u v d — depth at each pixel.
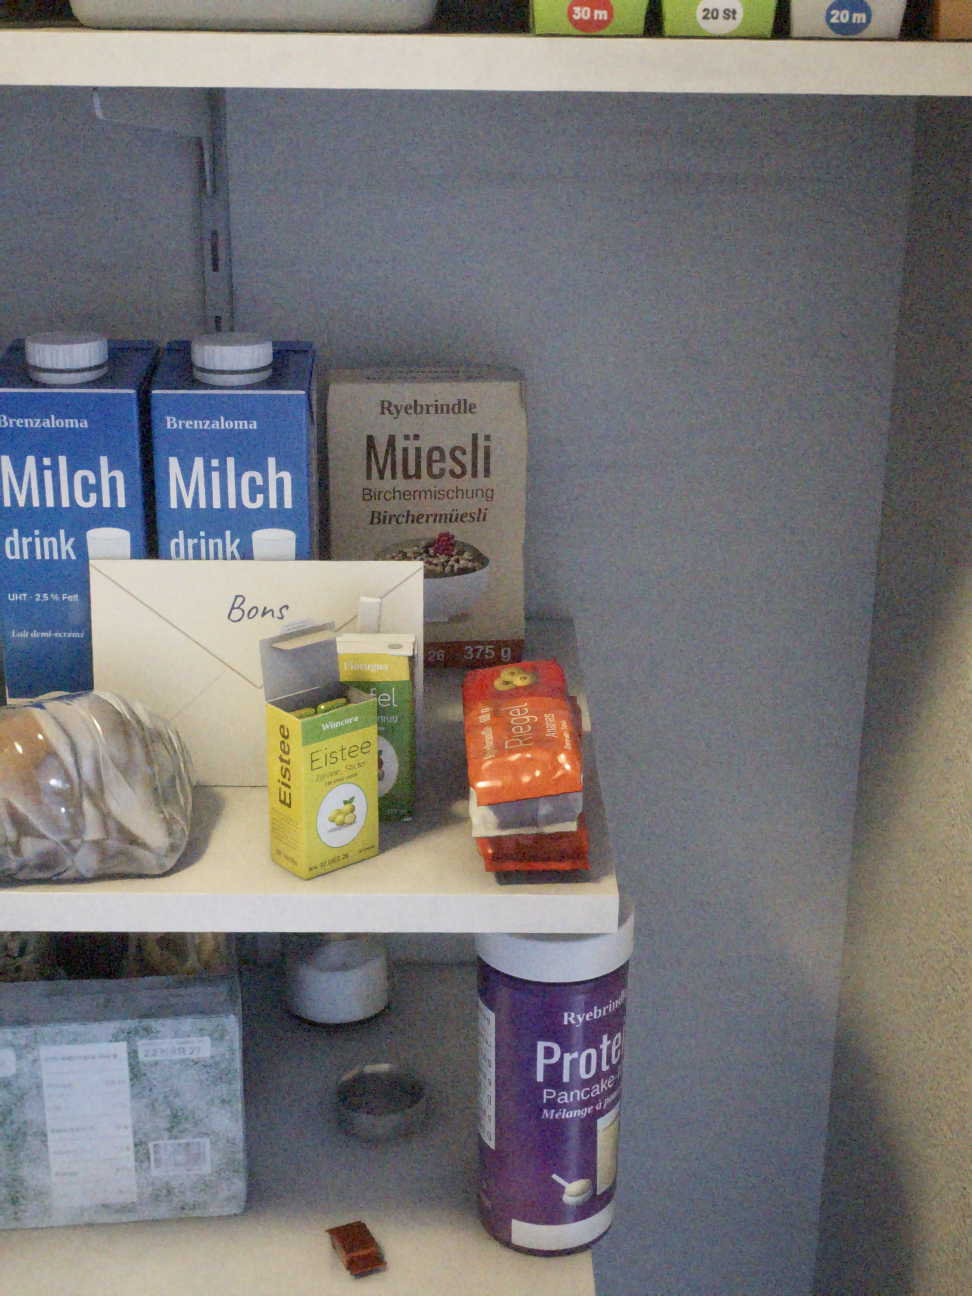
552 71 0.684
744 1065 1.284
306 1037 1.151
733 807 1.215
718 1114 1.298
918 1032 1.045
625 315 1.100
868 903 1.175
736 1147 1.308
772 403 1.120
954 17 0.692
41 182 1.068
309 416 0.876
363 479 1.020
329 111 1.057
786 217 1.081
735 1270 1.346
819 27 0.692
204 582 0.886
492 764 0.812
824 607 1.167
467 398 1.011
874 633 1.163
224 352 0.858
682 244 1.086
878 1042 1.145
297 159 1.066
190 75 0.683
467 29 0.779
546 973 0.892
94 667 0.894
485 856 0.819
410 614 0.891
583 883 0.815
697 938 1.249
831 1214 1.286
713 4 0.688
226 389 0.860
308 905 0.804
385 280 1.091
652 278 1.093
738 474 1.135
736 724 1.194
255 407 0.861
